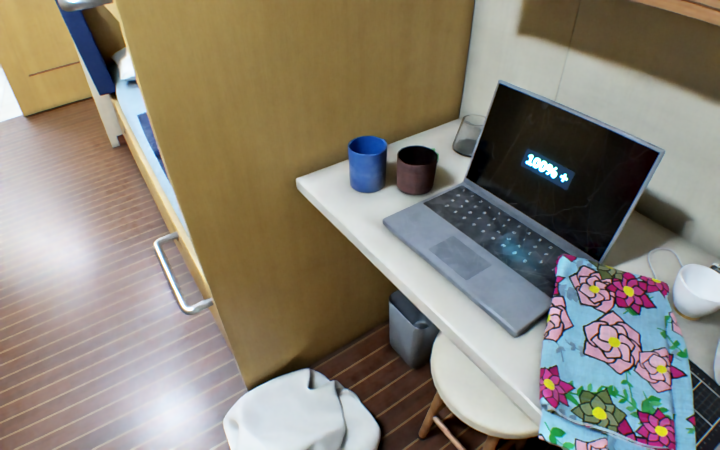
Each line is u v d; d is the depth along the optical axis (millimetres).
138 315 1561
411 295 682
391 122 1018
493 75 1009
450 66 1033
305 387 1199
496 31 952
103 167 2405
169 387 1331
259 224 947
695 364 546
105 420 1234
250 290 1043
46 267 1760
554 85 883
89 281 1697
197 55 679
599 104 814
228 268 963
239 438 1074
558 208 722
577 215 696
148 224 1986
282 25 735
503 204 813
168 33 634
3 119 3033
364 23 829
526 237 744
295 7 731
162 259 1182
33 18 2727
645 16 675
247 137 814
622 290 628
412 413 1262
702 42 614
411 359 1345
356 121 952
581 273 648
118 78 2102
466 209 810
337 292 1263
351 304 1343
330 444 1084
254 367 1222
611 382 522
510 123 770
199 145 766
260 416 1179
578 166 680
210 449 1177
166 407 1276
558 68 859
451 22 958
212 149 785
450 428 1222
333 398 1180
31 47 2816
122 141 2598
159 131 709
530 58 906
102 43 2221
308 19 757
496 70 996
